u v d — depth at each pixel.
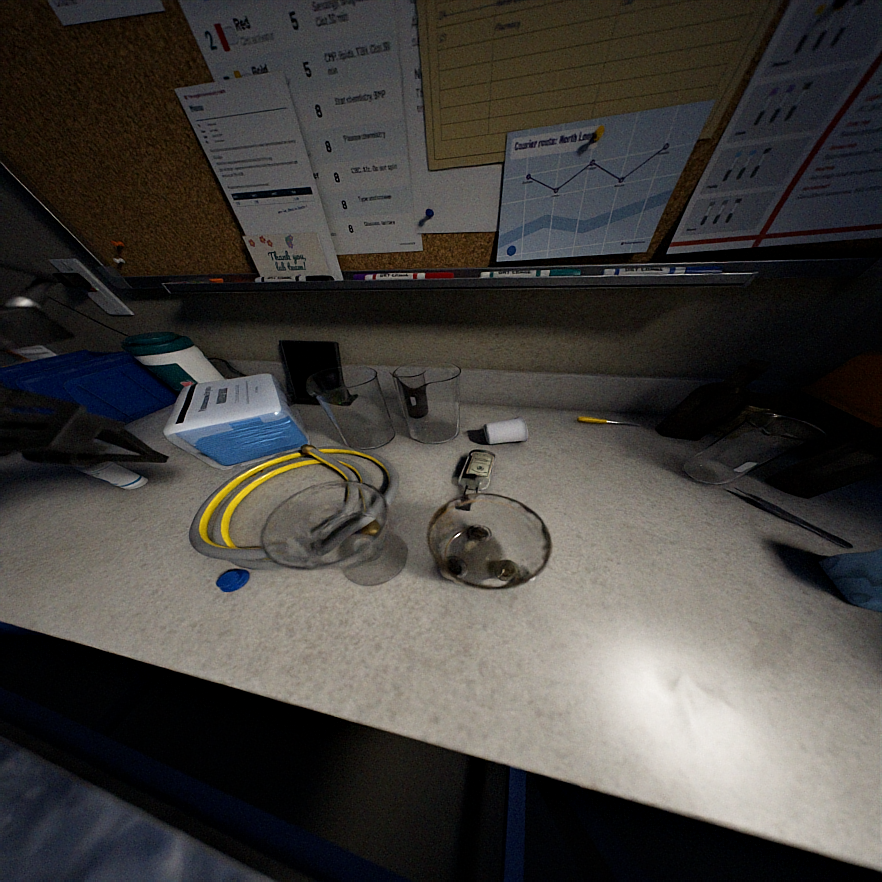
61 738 0.205
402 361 0.533
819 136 0.232
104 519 0.338
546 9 0.205
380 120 0.266
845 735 0.173
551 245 0.322
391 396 0.602
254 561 0.270
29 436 0.155
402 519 0.326
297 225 0.346
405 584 0.261
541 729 0.179
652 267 0.320
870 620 0.225
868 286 0.318
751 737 0.173
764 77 0.213
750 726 0.177
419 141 0.274
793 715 0.181
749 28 0.198
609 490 0.356
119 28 0.247
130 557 0.293
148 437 0.499
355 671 0.207
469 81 0.237
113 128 0.305
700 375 0.450
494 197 0.300
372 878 0.160
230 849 0.154
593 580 0.259
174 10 0.234
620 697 0.190
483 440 0.461
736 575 0.259
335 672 0.206
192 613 0.244
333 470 0.406
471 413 0.542
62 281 0.468
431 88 0.244
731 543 0.288
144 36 0.248
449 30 0.219
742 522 0.309
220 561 0.286
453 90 0.243
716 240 0.291
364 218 0.336
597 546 0.289
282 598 0.253
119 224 0.393
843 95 0.214
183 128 0.296
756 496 0.329
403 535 0.307
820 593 0.244
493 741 0.175
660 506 0.332
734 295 0.348
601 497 0.346
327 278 0.366
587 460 0.409
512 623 0.231
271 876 0.146
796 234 0.274
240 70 0.255
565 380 0.485
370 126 0.271
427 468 0.404
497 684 0.198
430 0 0.209
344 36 0.230
